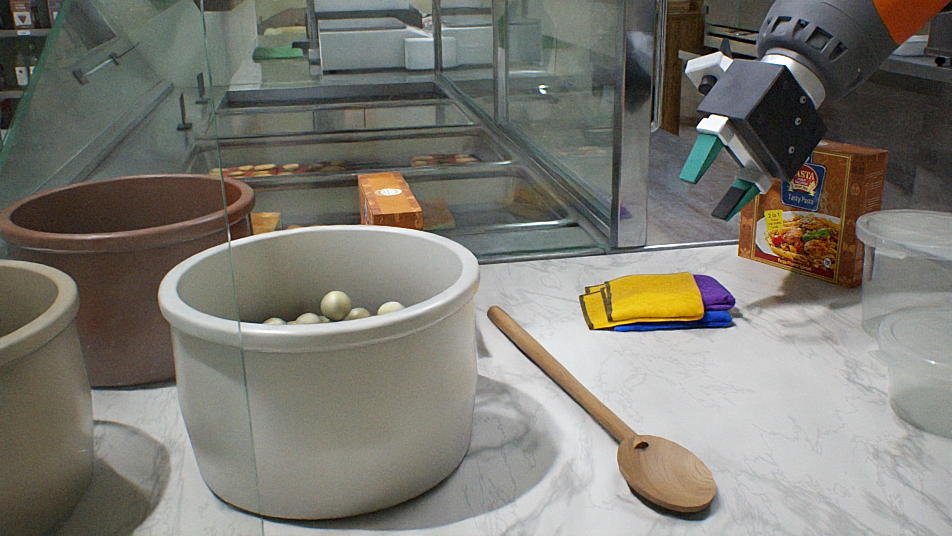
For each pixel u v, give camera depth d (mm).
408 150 1641
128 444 607
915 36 2927
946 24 2674
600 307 808
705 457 577
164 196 813
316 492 506
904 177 2847
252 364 482
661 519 515
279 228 1236
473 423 624
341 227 643
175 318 497
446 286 611
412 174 1328
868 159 813
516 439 603
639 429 612
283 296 645
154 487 557
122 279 651
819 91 747
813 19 730
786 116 739
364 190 730
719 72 832
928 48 2696
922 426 608
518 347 742
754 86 732
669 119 4860
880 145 2956
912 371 686
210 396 503
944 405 635
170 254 661
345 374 484
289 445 493
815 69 741
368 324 476
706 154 736
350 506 514
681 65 4775
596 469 566
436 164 1564
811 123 756
